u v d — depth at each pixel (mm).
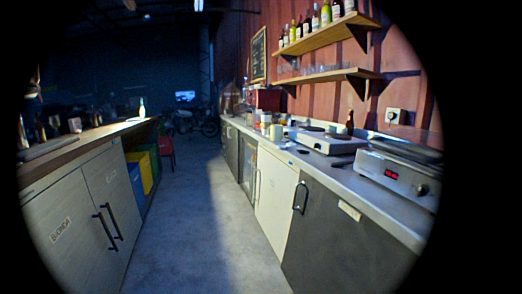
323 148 724
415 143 331
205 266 1112
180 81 10883
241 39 3443
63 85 8967
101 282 639
